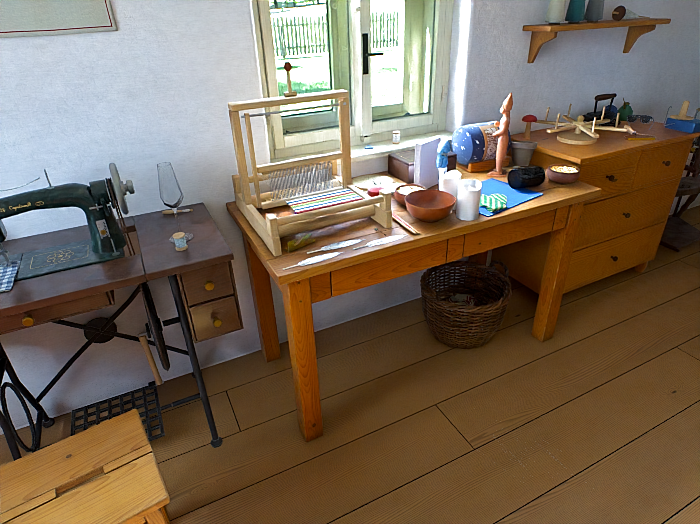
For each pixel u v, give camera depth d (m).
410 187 1.694
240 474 1.556
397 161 1.879
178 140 1.571
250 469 1.572
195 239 1.426
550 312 2.015
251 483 1.525
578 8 1.956
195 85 1.521
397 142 2.000
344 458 1.598
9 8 1.228
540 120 2.175
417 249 1.507
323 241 1.429
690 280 2.506
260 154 1.722
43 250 1.383
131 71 1.422
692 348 2.029
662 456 1.561
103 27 1.339
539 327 2.081
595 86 2.364
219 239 1.420
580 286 2.332
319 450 1.630
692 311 2.263
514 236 1.699
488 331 1.992
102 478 1.053
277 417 1.768
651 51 2.441
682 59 2.584
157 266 1.284
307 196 1.469
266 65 1.685
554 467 1.540
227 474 1.557
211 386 1.923
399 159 1.860
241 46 1.533
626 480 1.489
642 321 2.208
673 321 2.200
